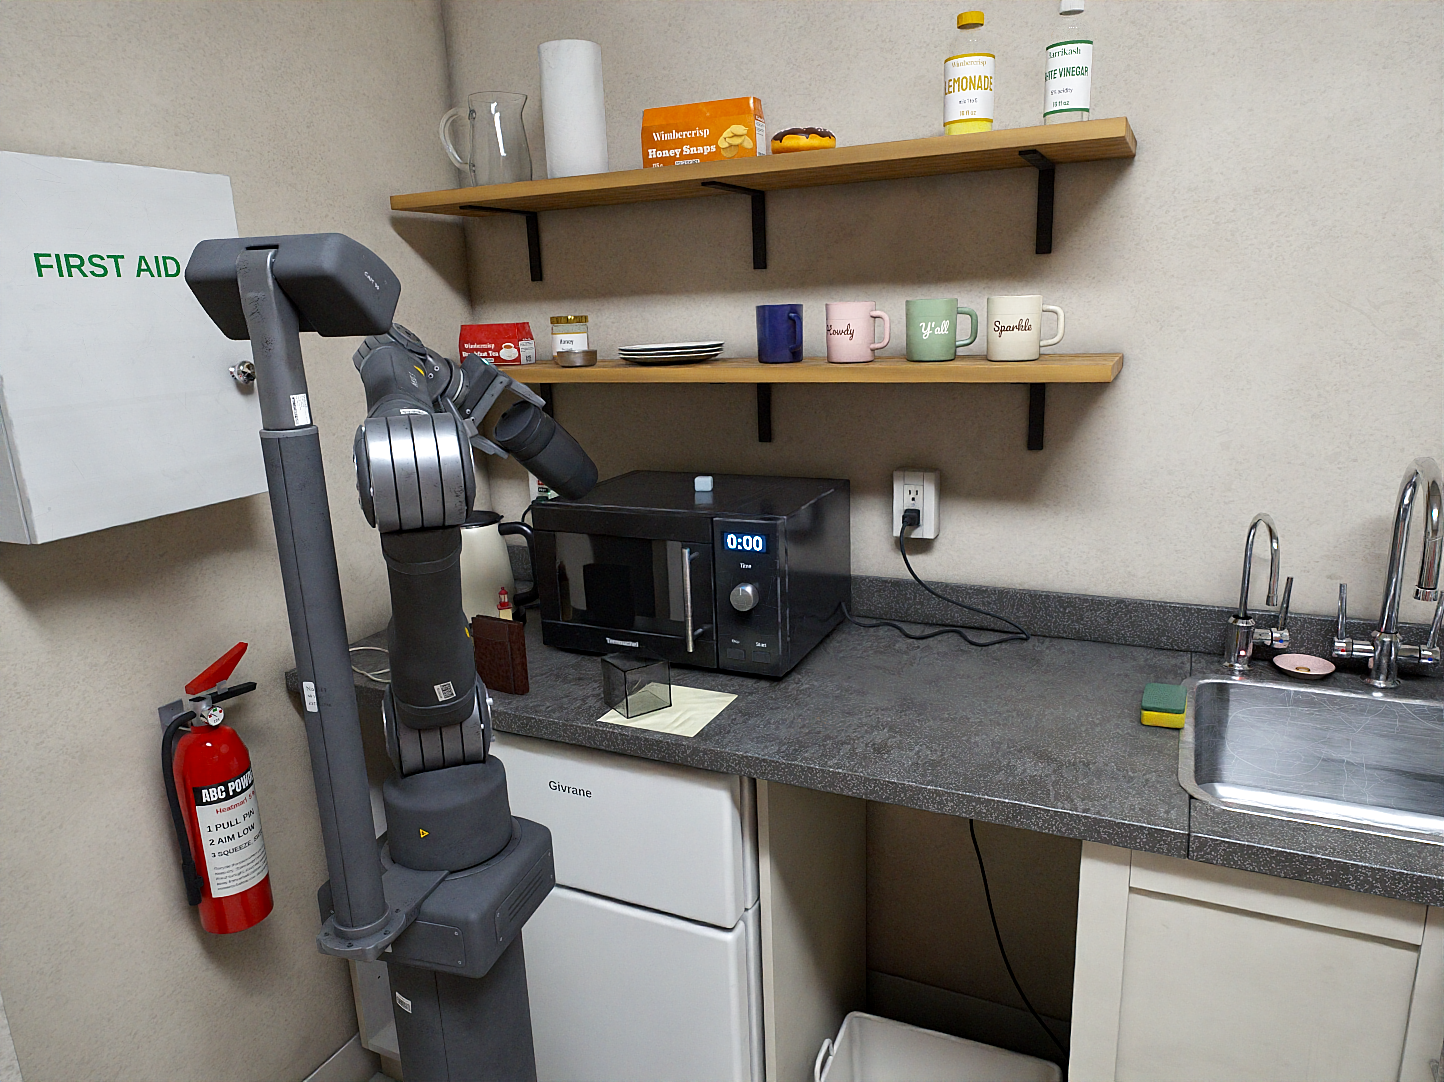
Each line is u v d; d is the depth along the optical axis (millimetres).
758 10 1680
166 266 1309
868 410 1767
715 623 1567
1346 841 1056
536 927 1603
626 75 1812
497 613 1824
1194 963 1147
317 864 1813
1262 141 1416
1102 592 1667
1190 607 1596
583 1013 1604
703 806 1395
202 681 1474
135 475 1291
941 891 1940
